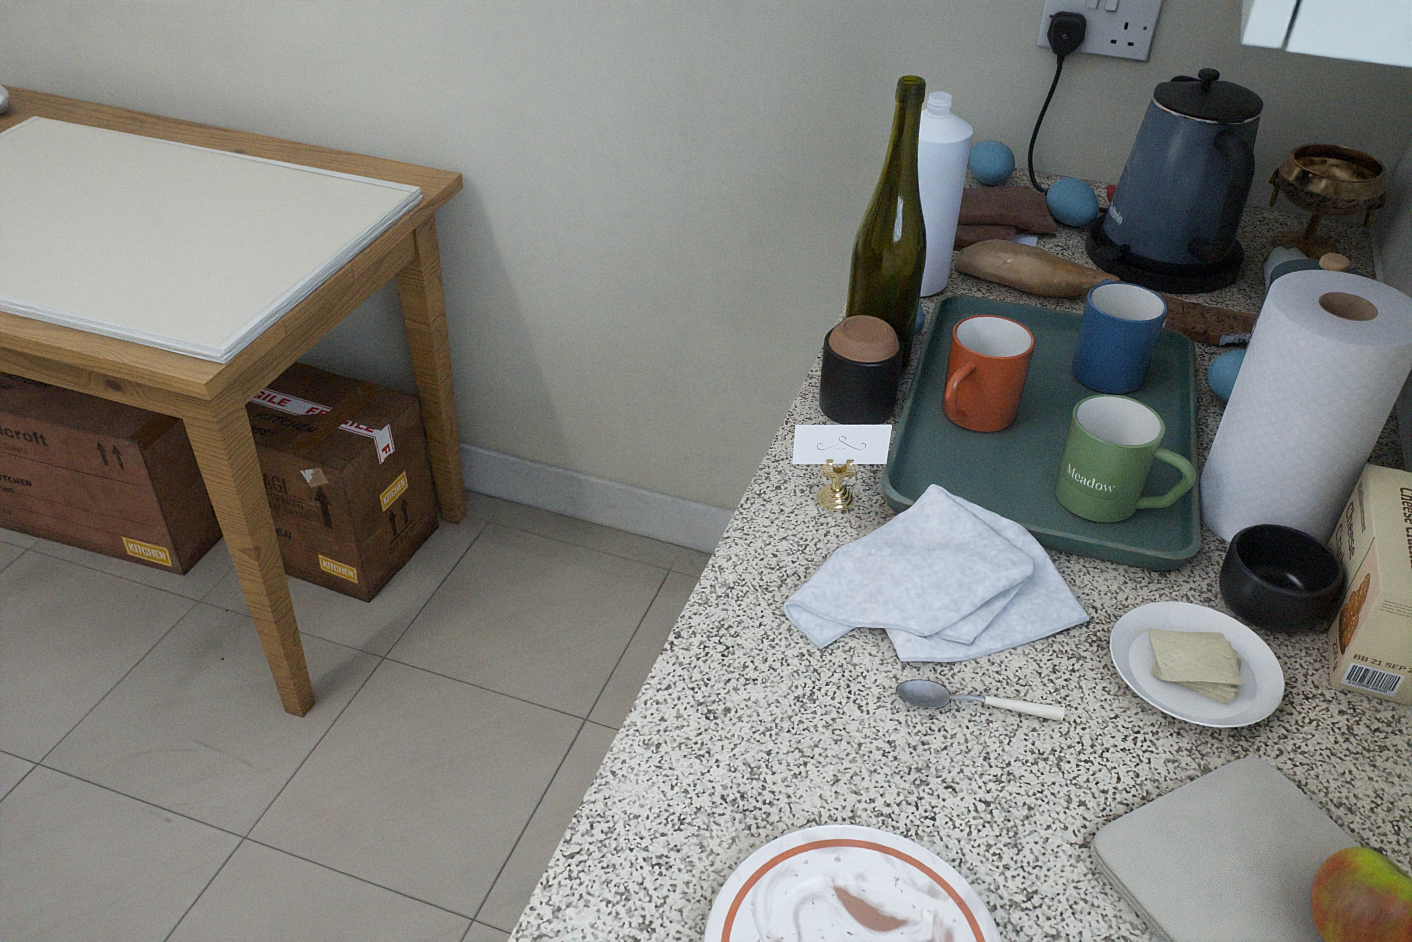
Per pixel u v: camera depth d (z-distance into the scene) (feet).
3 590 7.541
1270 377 3.353
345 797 6.401
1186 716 3.089
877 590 3.369
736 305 6.754
